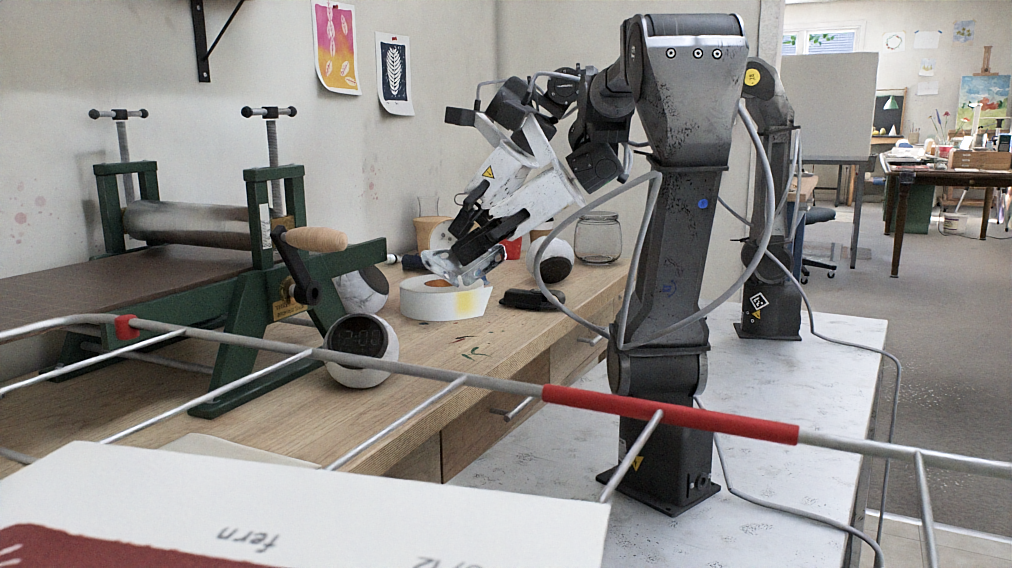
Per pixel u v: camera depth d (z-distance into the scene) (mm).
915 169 4940
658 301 634
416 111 1964
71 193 1121
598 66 2219
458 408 995
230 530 163
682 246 606
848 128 5266
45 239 1092
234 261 1043
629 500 689
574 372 1546
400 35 1864
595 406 237
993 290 4781
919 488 180
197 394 992
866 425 845
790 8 9123
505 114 847
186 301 893
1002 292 4727
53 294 863
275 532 162
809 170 9415
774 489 706
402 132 1914
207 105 1338
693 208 589
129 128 1200
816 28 9042
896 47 8709
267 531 163
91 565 151
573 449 794
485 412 1169
